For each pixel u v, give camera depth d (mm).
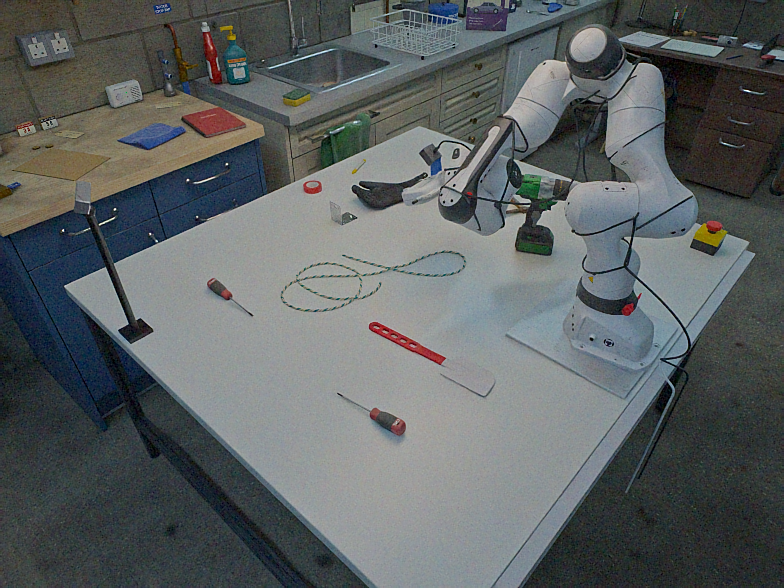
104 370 1946
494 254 1618
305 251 1626
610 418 1159
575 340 1312
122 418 2106
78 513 1809
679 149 3962
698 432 2065
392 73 2411
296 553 1710
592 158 3844
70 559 1693
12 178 1655
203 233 1699
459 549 944
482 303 1446
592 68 1123
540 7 3376
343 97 2196
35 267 1620
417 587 896
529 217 1570
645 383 1239
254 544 1508
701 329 1376
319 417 1159
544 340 1326
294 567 1677
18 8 1791
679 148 3974
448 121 2890
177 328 1368
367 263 1576
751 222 3205
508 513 995
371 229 1719
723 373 2294
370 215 1783
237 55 2229
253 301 1449
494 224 1288
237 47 2225
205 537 1748
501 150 1216
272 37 2546
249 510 1819
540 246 1599
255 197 2136
